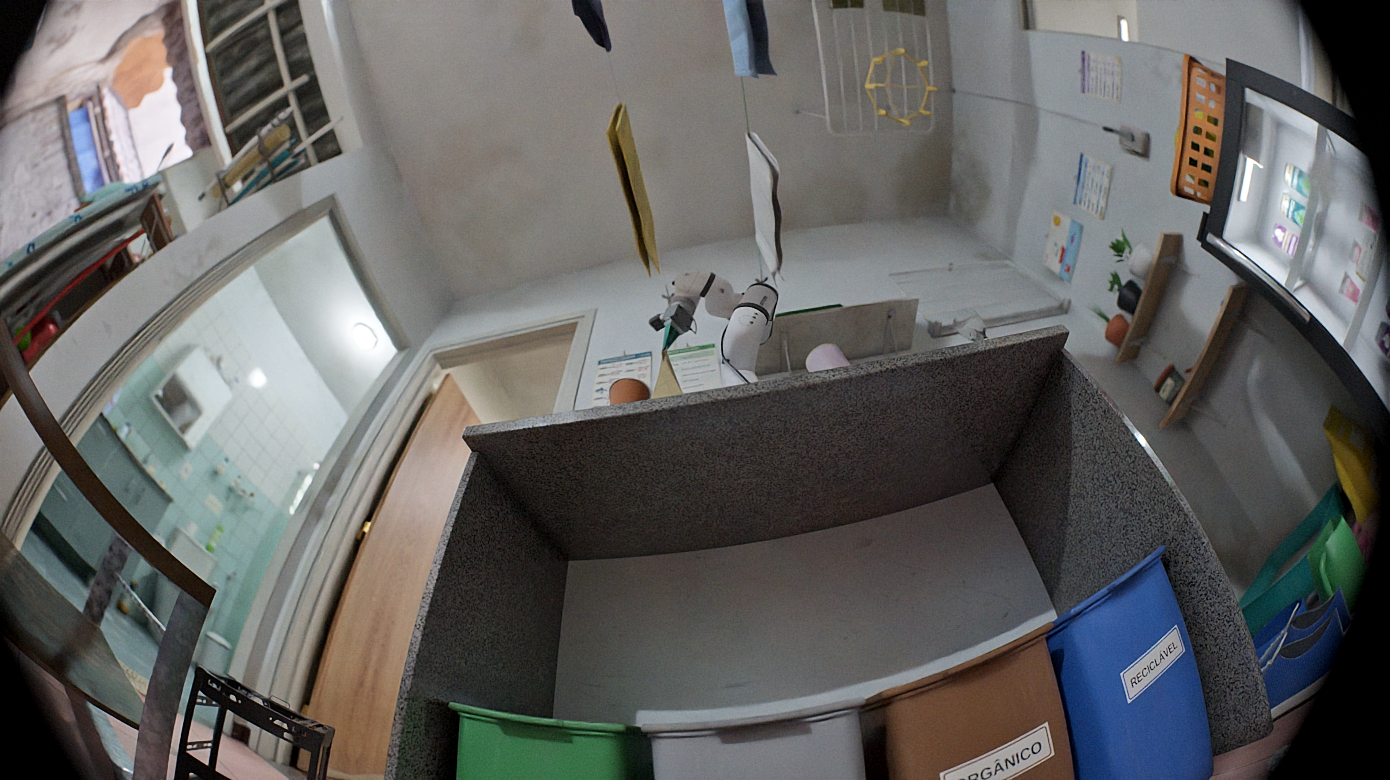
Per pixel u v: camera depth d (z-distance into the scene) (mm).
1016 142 1400
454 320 2324
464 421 2193
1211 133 256
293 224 1239
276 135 1016
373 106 1672
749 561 900
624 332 1796
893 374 615
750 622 780
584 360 1681
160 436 1221
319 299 2460
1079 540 520
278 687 626
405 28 1447
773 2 1530
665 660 743
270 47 1178
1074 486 554
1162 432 722
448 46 1570
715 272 2088
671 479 758
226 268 871
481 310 2339
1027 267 1604
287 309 2479
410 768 281
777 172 1081
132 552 665
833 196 2216
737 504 821
